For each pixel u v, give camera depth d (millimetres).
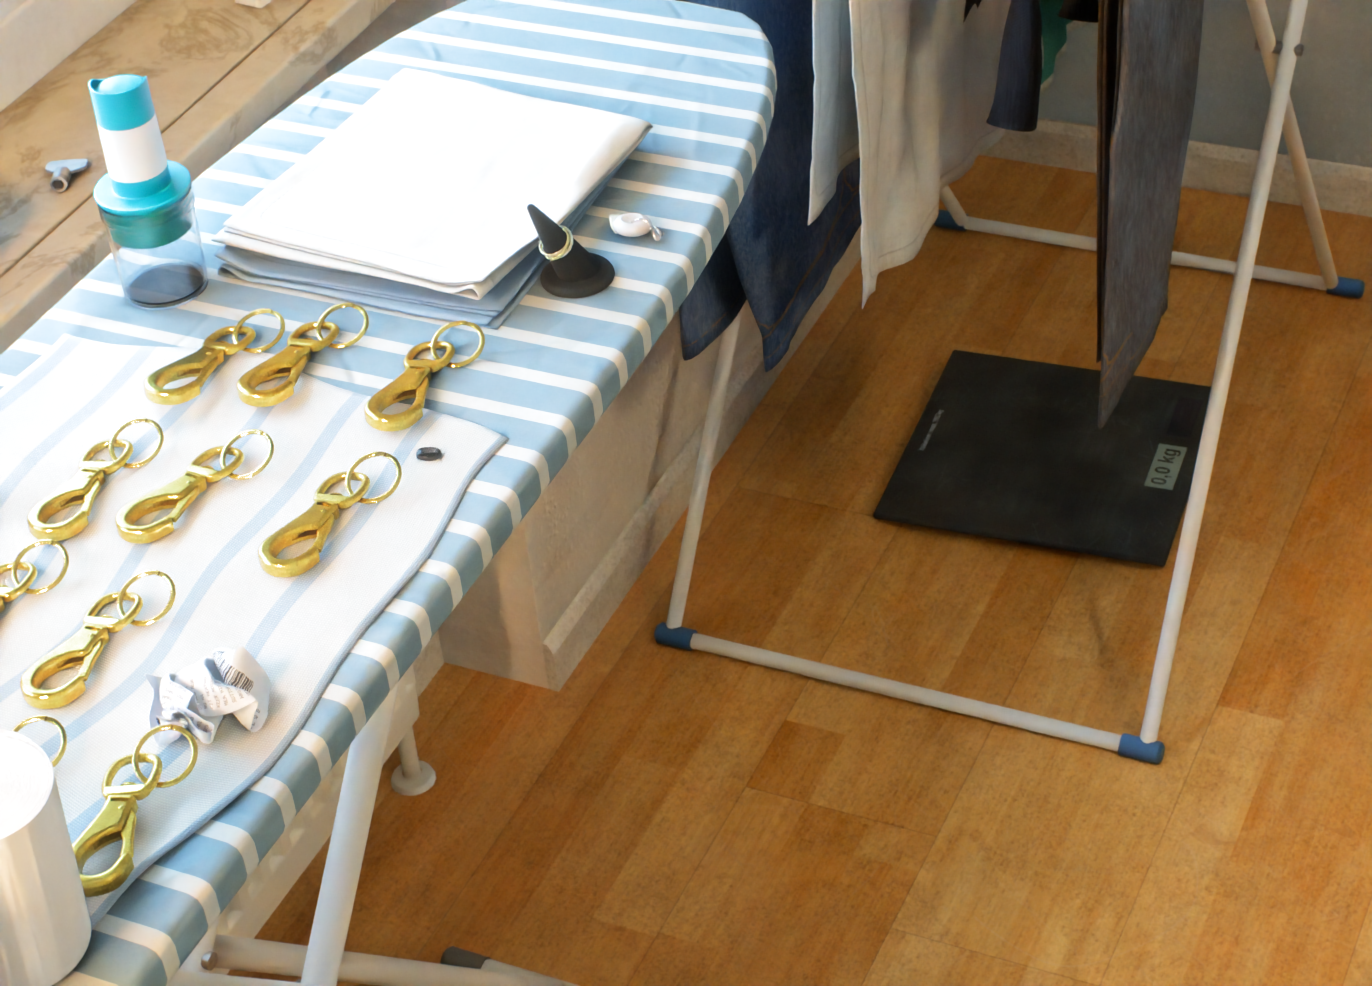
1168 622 2445
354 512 1408
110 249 1728
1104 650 2586
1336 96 3095
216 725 1276
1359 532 2697
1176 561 2446
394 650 1323
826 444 2886
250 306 1576
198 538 1401
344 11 1937
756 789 2472
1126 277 2154
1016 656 2589
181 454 1462
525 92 1756
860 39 2030
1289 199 3190
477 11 1853
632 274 1571
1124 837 2386
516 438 1450
